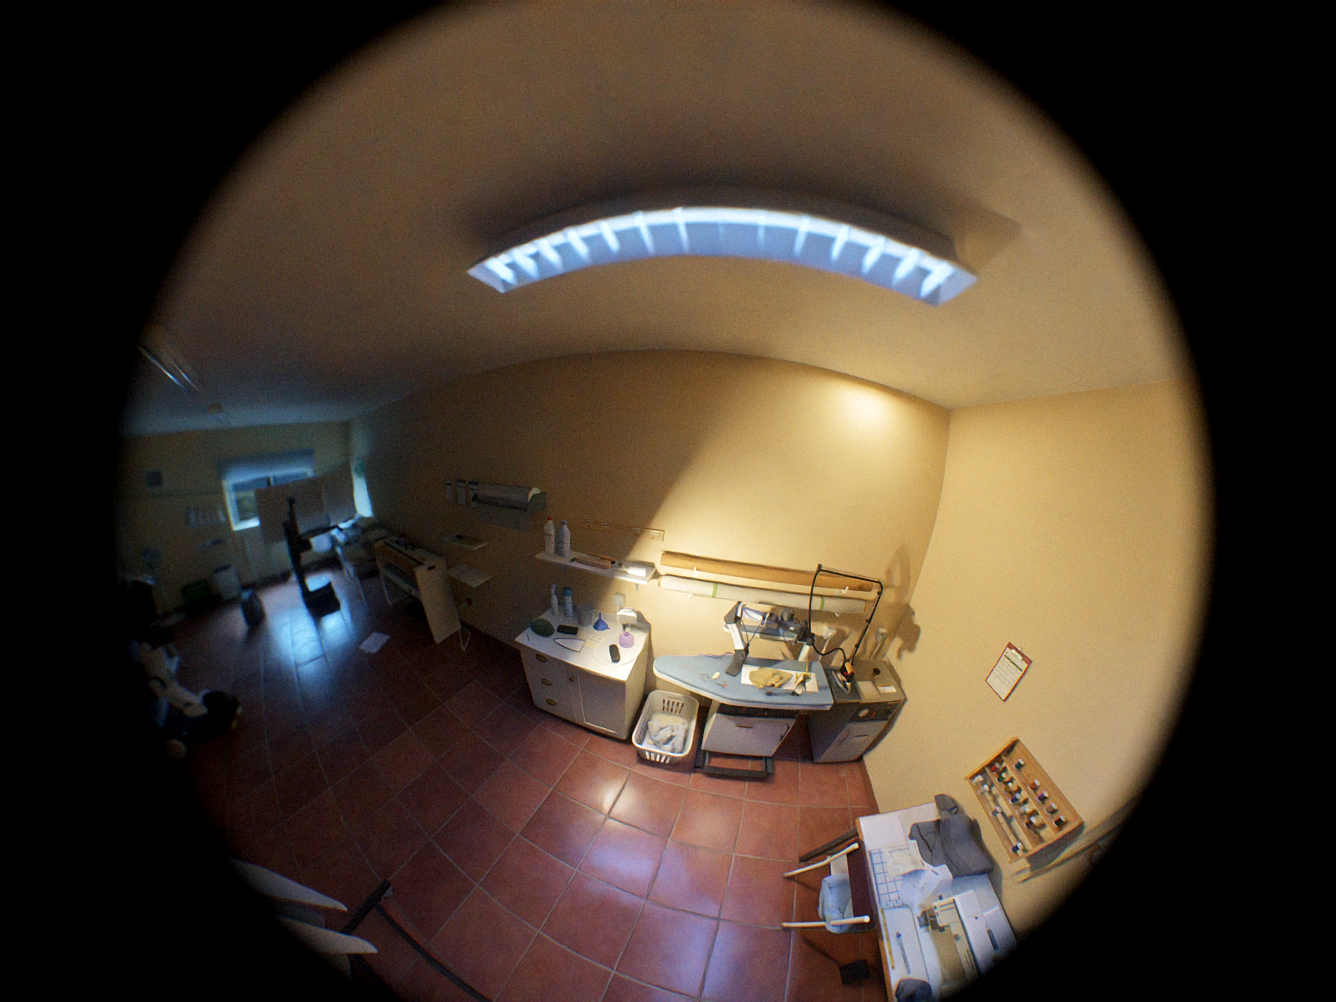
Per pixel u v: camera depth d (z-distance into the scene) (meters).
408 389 1.907
